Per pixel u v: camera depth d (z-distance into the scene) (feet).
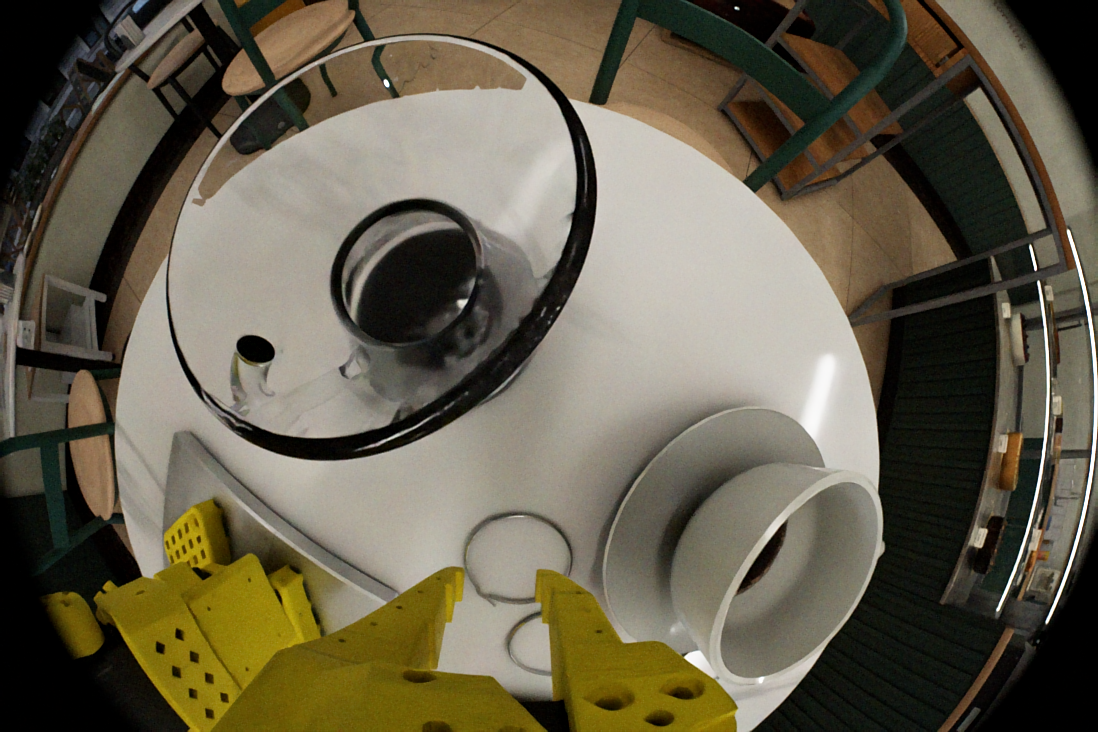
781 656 0.267
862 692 1.156
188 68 1.908
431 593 0.227
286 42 1.399
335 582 0.365
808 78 2.922
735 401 0.516
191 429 0.392
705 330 0.524
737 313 0.535
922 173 4.201
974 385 1.794
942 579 1.240
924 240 4.079
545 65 3.287
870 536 0.289
